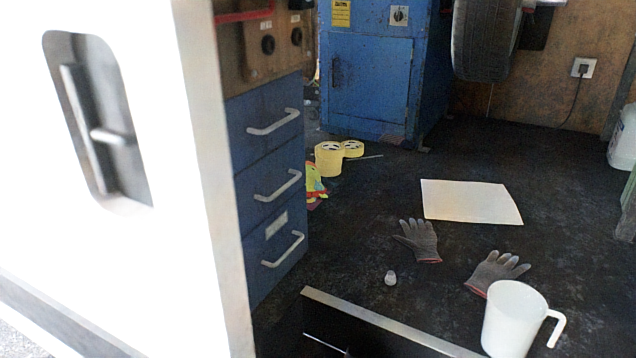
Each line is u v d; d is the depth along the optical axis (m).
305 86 2.126
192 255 0.442
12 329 1.606
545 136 1.904
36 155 0.528
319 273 1.087
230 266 0.459
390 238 1.221
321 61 1.765
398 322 0.936
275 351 0.964
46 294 0.758
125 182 0.513
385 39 1.579
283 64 0.758
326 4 1.641
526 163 1.656
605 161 1.666
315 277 1.074
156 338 0.589
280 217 0.935
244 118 0.735
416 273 1.084
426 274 1.080
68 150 0.479
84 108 0.419
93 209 0.513
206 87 0.362
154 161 0.402
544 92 1.955
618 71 1.776
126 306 0.593
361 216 1.326
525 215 1.323
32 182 0.571
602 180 1.525
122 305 0.599
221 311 0.463
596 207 1.361
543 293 1.015
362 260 1.133
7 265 0.804
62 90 0.447
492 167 1.628
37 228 0.637
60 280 0.686
